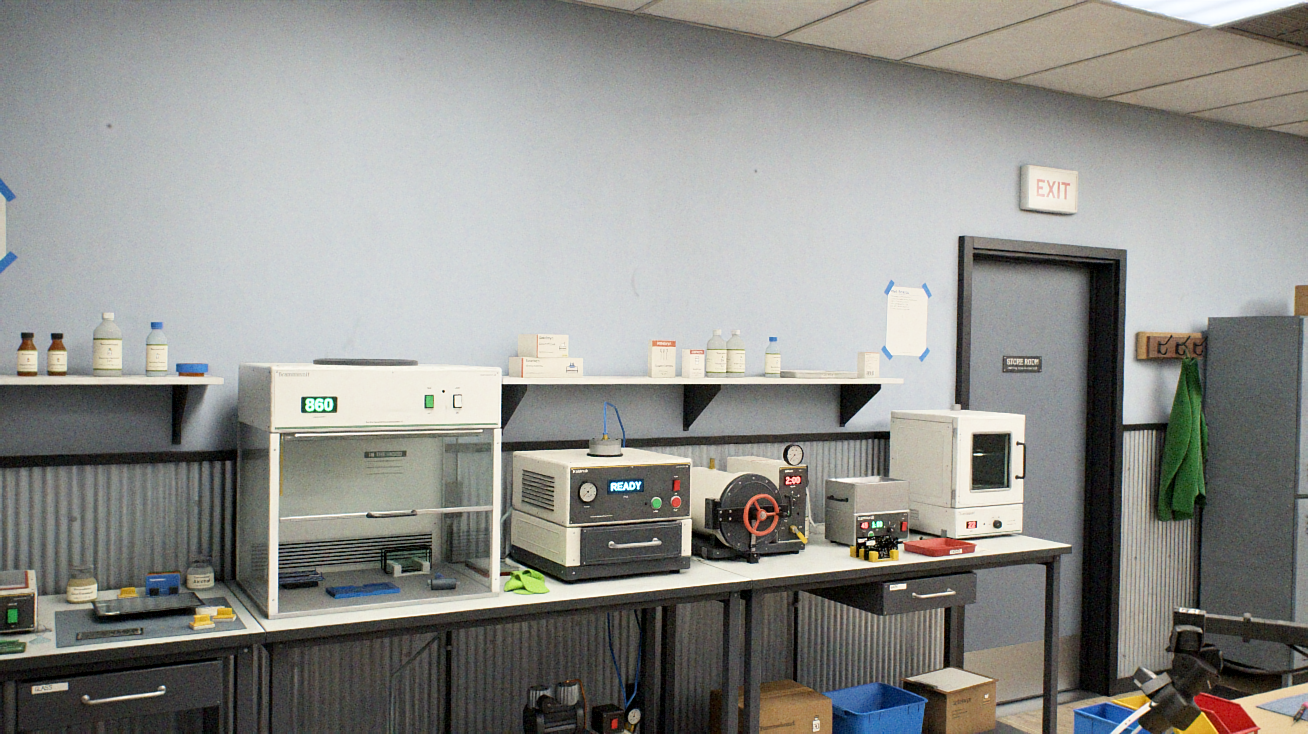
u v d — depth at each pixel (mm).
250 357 3350
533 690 3420
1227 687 5354
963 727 4185
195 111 3257
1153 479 5403
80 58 3107
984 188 4825
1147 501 5390
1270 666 5212
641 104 3985
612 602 3192
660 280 4042
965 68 4655
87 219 3126
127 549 3180
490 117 3705
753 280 4243
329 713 3476
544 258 3815
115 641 2592
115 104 3153
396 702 3578
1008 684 5129
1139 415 5370
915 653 4671
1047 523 5231
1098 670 5291
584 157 3879
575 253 3872
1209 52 4350
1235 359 5367
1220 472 5432
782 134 4291
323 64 3433
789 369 4337
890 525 4060
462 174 3663
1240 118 5537
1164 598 5465
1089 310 5327
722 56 4148
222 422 3316
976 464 4491
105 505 3153
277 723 2772
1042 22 3995
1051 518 5243
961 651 4781
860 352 4345
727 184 4173
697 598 3377
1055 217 5048
